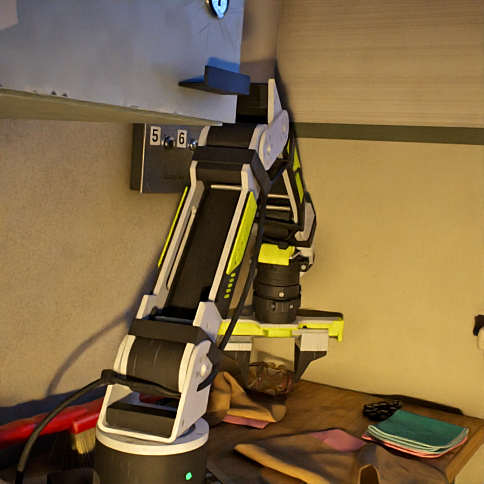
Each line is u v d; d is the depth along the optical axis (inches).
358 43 41.23
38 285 29.73
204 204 30.08
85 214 31.54
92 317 32.77
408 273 40.67
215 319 26.45
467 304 39.18
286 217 38.29
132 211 34.21
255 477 29.93
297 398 40.51
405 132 40.21
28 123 28.21
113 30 16.88
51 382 31.08
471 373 39.31
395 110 40.43
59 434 29.65
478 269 38.77
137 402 26.44
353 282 42.33
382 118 40.82
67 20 15.64
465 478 39.85
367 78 41.10
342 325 40.75
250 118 32.89
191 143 35.77
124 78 17.41
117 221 33.39
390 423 35.69
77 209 31.09
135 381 24.71
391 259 41.11
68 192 30.51
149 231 35.49
